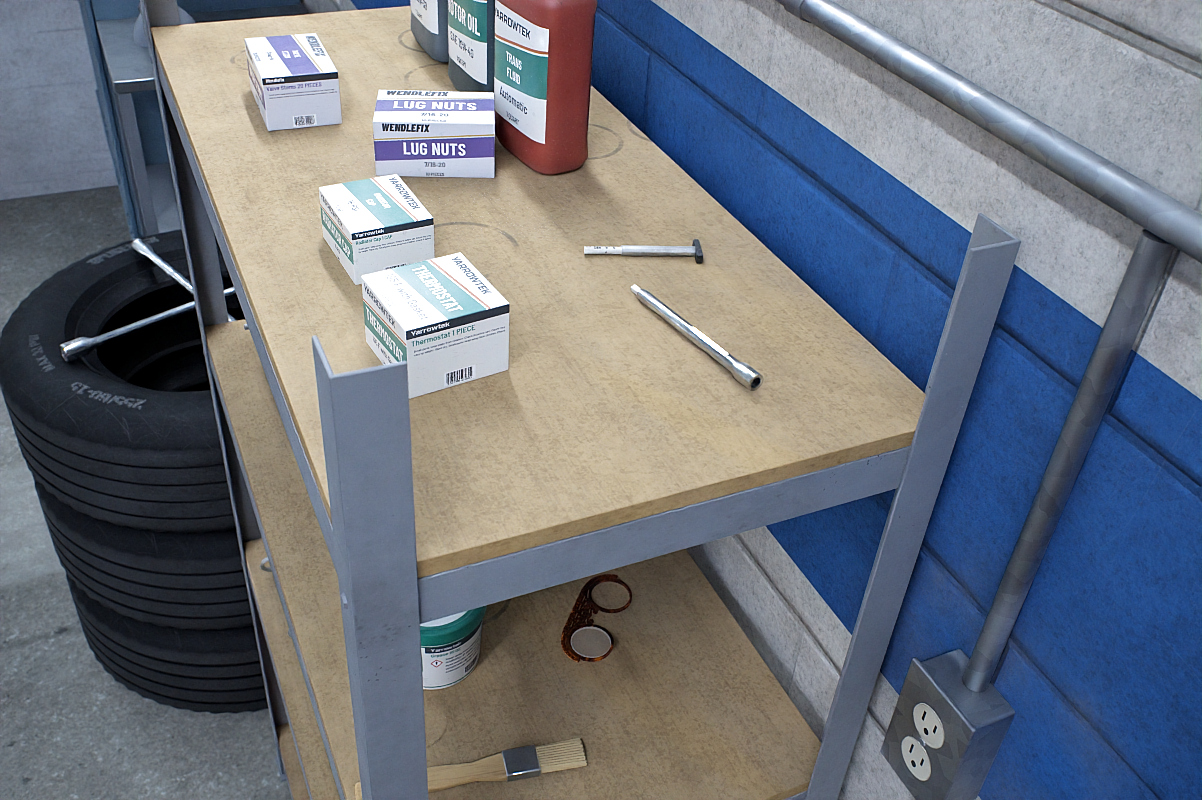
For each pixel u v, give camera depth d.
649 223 0.962
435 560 0.638
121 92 2.214
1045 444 0.725
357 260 0.844
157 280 2.091
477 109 1.002
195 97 1.112
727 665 1.095
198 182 1.056
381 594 0.630
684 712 1.048
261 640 1.881
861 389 0.788
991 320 0.713
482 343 0.755
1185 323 0.610
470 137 0.985
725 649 1.111
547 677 1.071
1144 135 0.610
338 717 1.021
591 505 0.677
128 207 2.755
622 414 0.749
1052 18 0.650
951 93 0.705
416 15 1.231
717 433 0.739
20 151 3.601
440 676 1.038
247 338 1.481
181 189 1.378
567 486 0.689
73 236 3.511
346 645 0.691
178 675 2.052
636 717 1.040
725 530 0.732
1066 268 0.679
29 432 1.785
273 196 0.960
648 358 0.803
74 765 2.044
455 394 0.756
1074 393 0.694
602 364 0.793
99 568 1.915
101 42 2.373
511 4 0.963
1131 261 0.610
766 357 0.812
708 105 1.029
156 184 2.598
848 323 0.855
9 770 2.029
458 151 0.993
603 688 1.064
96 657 2.174
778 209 0.957
